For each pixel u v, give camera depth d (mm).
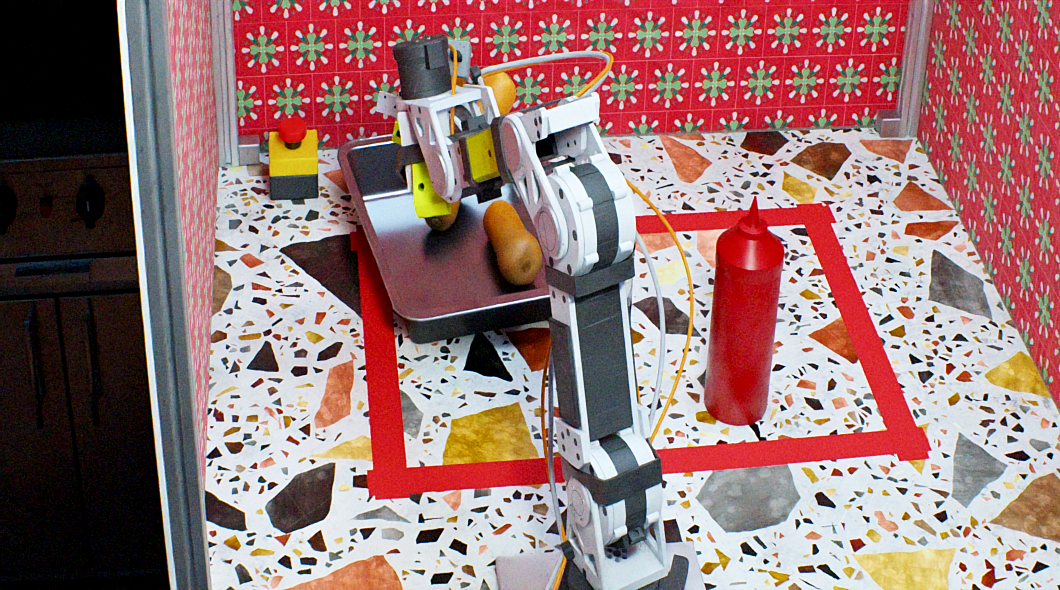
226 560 1820
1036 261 2118
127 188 2544
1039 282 2111
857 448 2000
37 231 2553
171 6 1658
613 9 2415
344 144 2344
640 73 2467
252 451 1956
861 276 2266
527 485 1933
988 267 2280
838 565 1850
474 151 1716
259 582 1798
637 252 2289
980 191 2299
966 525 1904
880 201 2407
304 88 2405
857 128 2558
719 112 2514
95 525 2816
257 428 1987
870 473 1967
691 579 1807
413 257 2259
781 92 2513
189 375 1393
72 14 2786
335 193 2369
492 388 2061
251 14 2342
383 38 2387
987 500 1936
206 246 2090
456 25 2394
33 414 2698
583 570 1687
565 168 1596
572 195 1574
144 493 2800
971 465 1983
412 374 2075
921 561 1858
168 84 1273
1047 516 1917
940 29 2426
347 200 2357
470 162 1730
